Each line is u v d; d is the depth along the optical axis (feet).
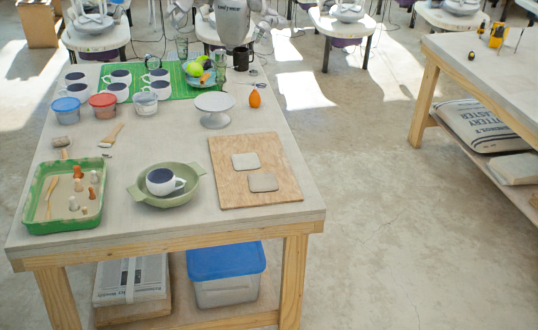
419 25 18.544
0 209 9.638
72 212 5.406
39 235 5.130
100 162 5.996
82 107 7.336
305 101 13.529
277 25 9.154
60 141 6.411
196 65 7.873
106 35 13.495
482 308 7.949
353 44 14.744
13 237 5.102
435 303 7.996
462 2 14.766
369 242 9.074
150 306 6.658
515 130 8.095
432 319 7.745
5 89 13.686
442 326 7.647
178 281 7.209
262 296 7.015
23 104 13.027
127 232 5.187
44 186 5.769
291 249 6.028
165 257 7.207
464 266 8.665
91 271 8.385
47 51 15.870
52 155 6.307
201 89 7.891
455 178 10.752
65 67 8.447
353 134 12.155
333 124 12.536
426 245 9.056
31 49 15.963
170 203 5.301
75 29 13.182
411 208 9.894
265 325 7.000
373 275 8.431
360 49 15.621
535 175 9.199
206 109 6.686
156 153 6.389
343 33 14.104
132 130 6.840
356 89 14.175
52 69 14.800
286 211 5.497
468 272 8.556
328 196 10.137
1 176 10.490
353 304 7.926
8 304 7.827
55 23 16.670
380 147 11.696
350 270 8.506
